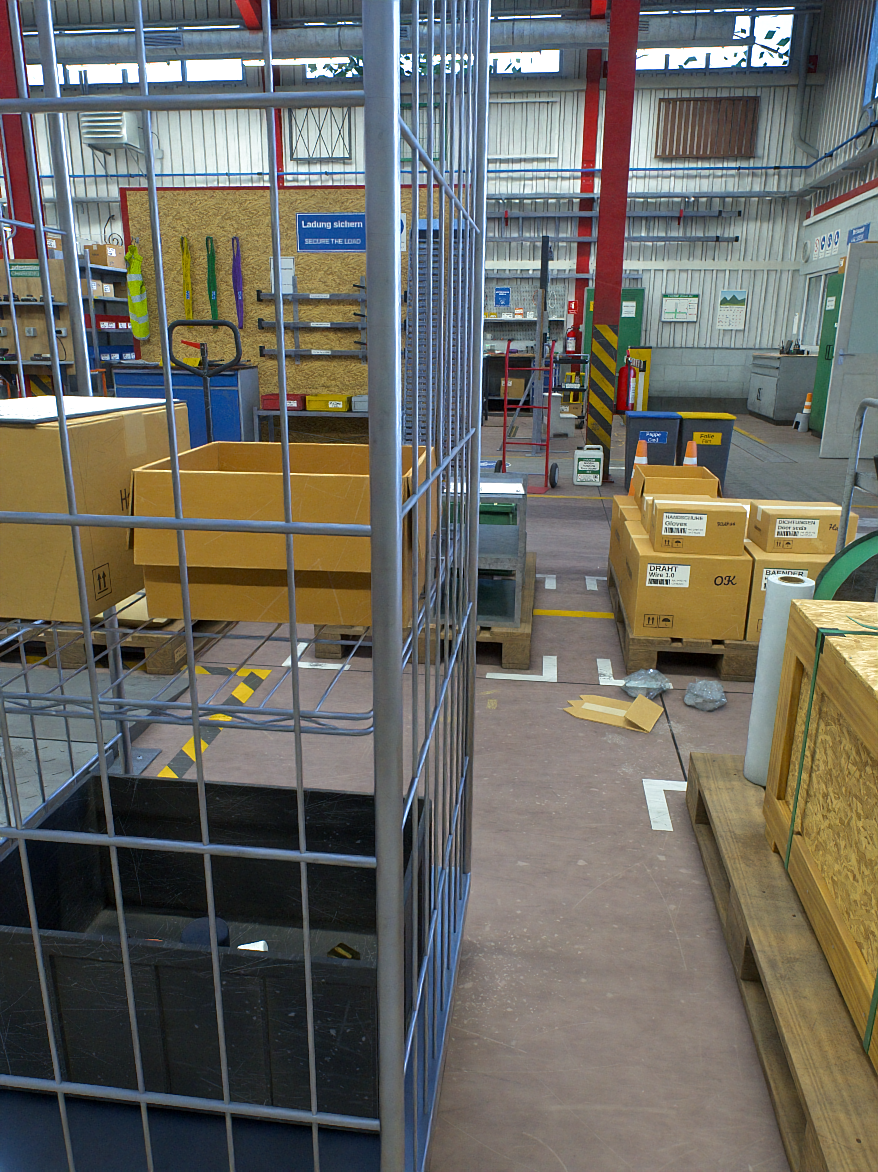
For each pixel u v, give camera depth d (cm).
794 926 152.6
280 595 94.0
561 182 1302.1
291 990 104.4
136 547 91.7
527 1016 150.4
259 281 697.2
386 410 61.9
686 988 157.3
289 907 147.2
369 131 56.8
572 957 164.8
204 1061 109.5
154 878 149.0
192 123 1343.5
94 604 96.1
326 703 277.1
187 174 1353.8
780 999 135.7
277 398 687.0
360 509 89.3
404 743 250.5
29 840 126.9
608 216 650.9
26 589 94.1
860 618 157.5
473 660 150.3
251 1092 110.1
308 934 77.5
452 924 148.9
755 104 1239.3
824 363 1015.2
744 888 163.0
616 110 629.7
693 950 167.0
